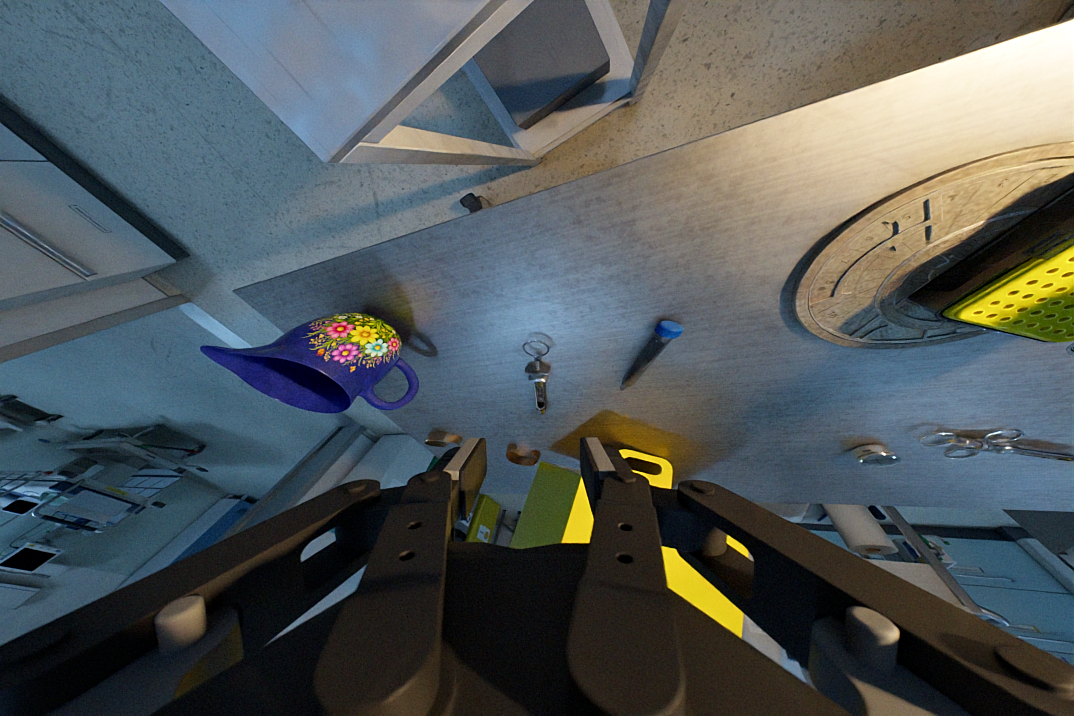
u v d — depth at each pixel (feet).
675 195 0.700
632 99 2.319
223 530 14.392
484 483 2.168
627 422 1.367
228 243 4.295
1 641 10.229
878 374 0.968
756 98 2.439
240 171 3.525
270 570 0.201
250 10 0.584
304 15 0.578
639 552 0.173
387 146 0.867
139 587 0.170
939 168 0.596
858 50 2.184
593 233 0.791
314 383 1.071
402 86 0.634
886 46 2.152
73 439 12.252
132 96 3.136
